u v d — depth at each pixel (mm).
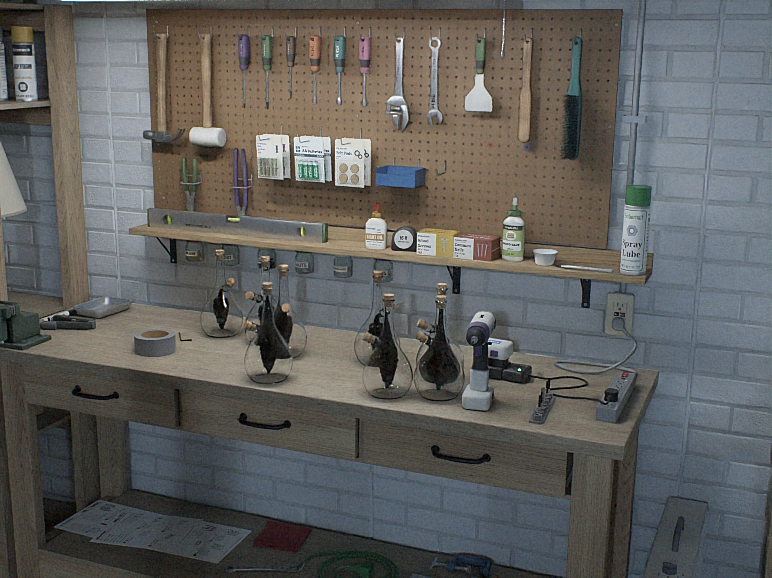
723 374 2648
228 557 2978
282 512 3275
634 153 2571
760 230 2532
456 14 2681
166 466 3416
